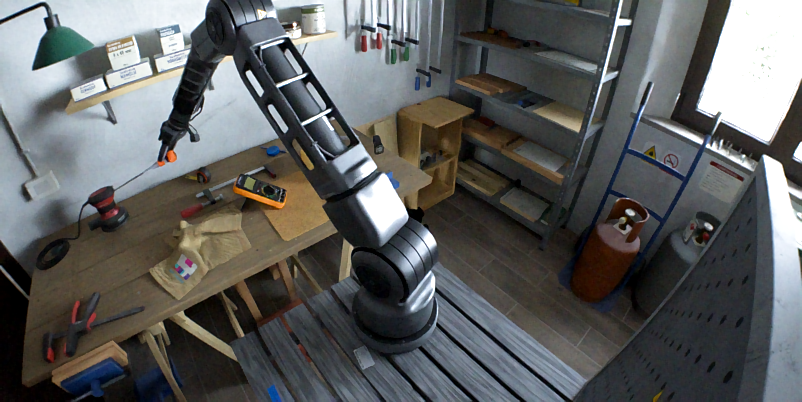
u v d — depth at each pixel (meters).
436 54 1.996
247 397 1.295
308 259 1.987
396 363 0.670
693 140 1.340
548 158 1.912
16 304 0.865
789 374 0.085
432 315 0.721
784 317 0.108
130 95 1.040
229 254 0.953
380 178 0.584
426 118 1.904
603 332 1.542
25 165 0.842
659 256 1.453
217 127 1.348
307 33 1.291
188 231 0.963
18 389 0.600
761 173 0.239
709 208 1.369
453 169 2.389
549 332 1.573
